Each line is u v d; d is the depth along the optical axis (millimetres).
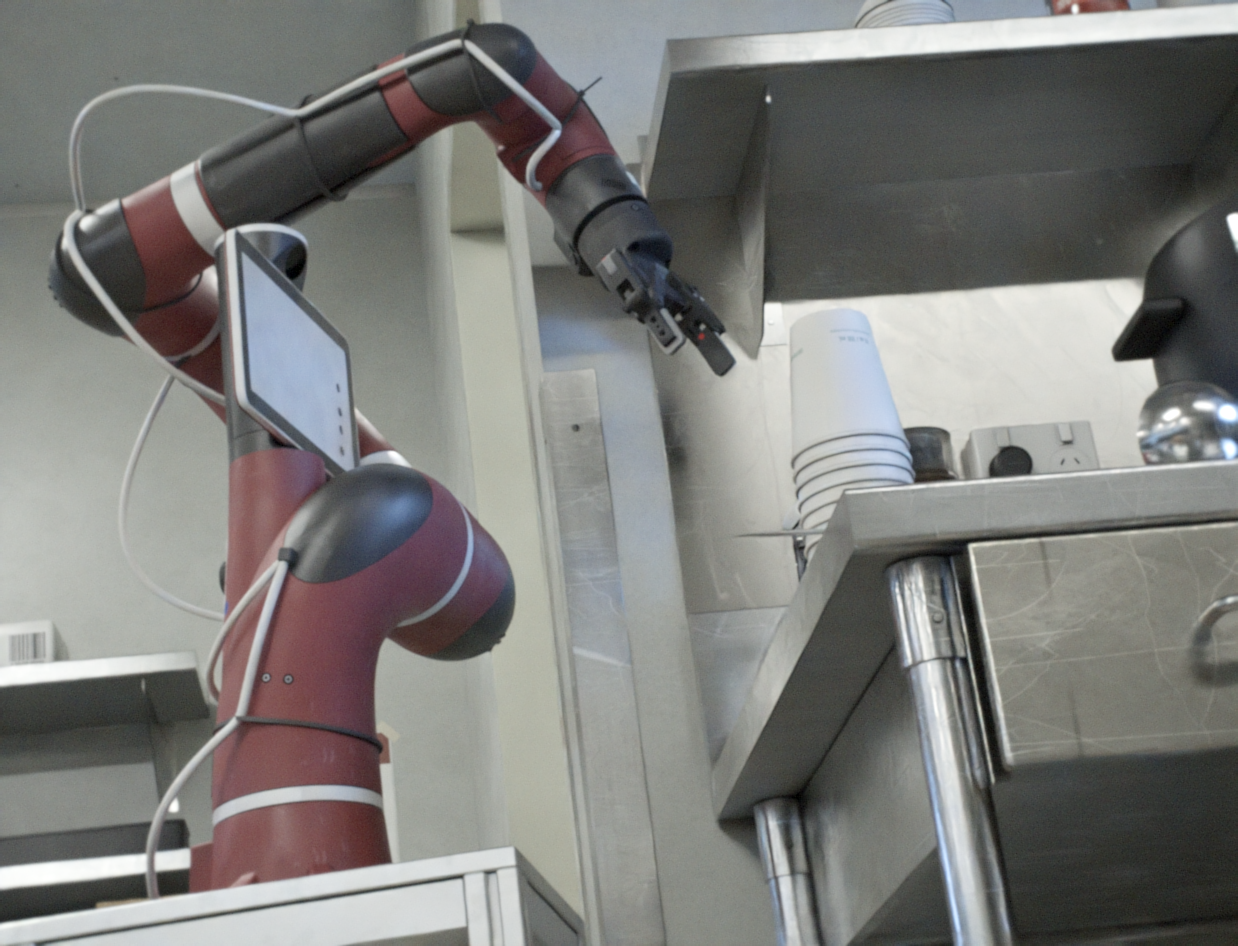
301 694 1832
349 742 1843
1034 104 2192
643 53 2342
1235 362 1716
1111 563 1403
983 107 2186
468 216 3498
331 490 1896
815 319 1743
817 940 1949
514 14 2347
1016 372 2237
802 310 2244
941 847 1379
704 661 2077
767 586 2134
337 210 4609
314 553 1858
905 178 2298
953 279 2270
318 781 1819
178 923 1697
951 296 2263
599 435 2178
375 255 4579
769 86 2104
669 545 2145
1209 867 1755
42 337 4456
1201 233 1755
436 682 4260
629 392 2200
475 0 2970
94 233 2087
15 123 4288
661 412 2192
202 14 4027
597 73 2329
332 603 1850
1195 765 1437
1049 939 1957
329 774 1824
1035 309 2265
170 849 3924
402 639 2016
